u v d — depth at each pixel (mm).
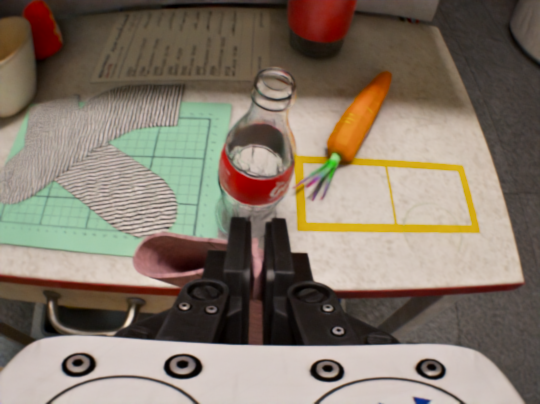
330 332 89
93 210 365
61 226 358
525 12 1804
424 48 502
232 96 441
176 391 60
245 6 639
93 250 348
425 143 420
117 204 368
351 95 448
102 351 69
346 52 485
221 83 450
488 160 415
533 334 1198
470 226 374
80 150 393
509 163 1552
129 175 383
